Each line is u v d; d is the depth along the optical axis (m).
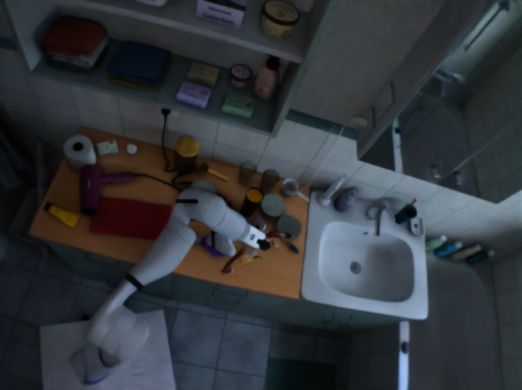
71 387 1.059
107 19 0.933
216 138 1.365
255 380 1.898
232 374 1.884
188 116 1.270
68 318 1.786
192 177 1.432
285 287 1.314
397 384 1.538
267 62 0.924
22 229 1.904
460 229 1.730
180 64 1.011
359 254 1.622
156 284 1.604
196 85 0.948
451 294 2.138
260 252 1.356
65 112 1.341
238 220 0.864
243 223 0.886
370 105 1.091
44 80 1.181
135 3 0.702
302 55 0.752
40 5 0.804
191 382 1.807
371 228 1.545
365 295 1.525
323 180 1.518
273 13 0.707
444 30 0.732
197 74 0.969
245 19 0.764
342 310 1.506
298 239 1.424
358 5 0.806
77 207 1.244
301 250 1.405
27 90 1.242
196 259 1.277
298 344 2.061
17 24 0.738
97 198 1.230
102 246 1.204
